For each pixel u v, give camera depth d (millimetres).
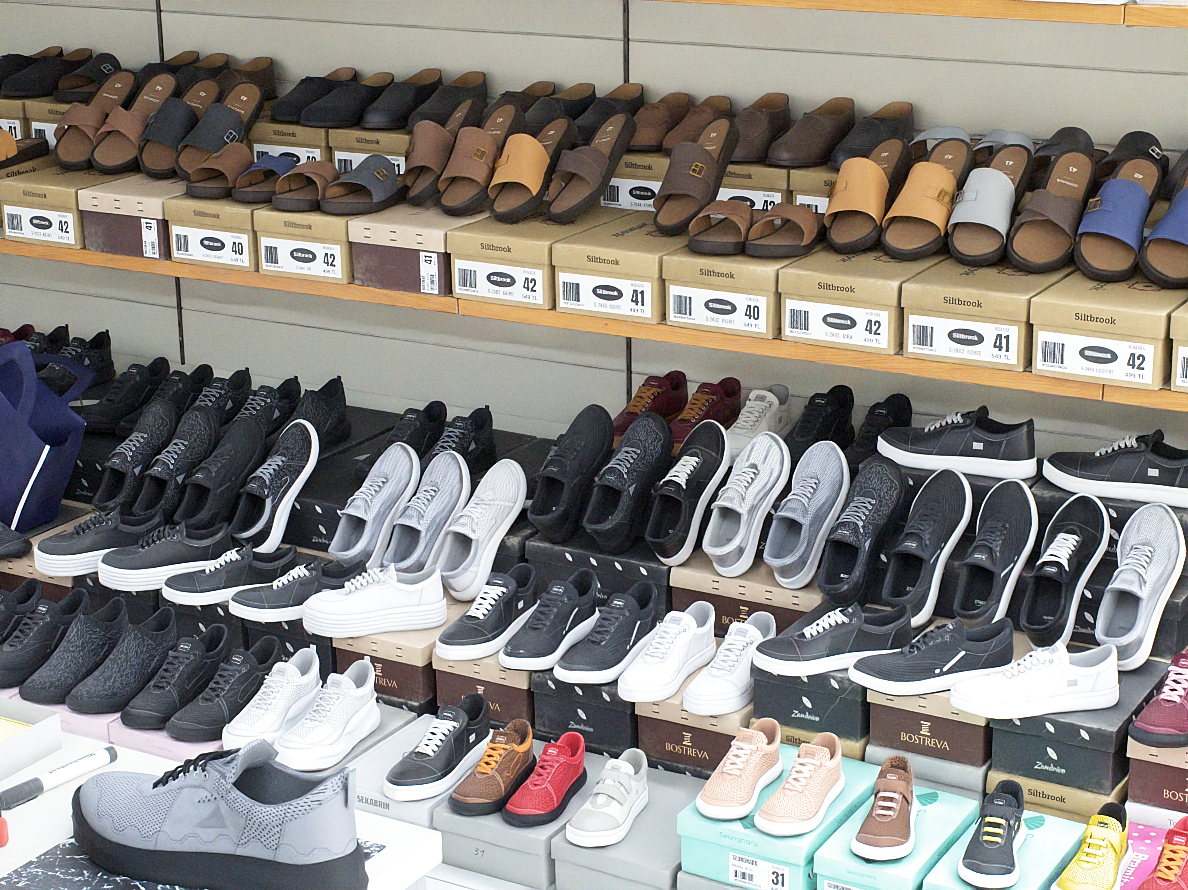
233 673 4061
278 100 4734
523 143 4252
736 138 4185
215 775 2020
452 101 4620
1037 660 3504
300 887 1996
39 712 2339
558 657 3999
